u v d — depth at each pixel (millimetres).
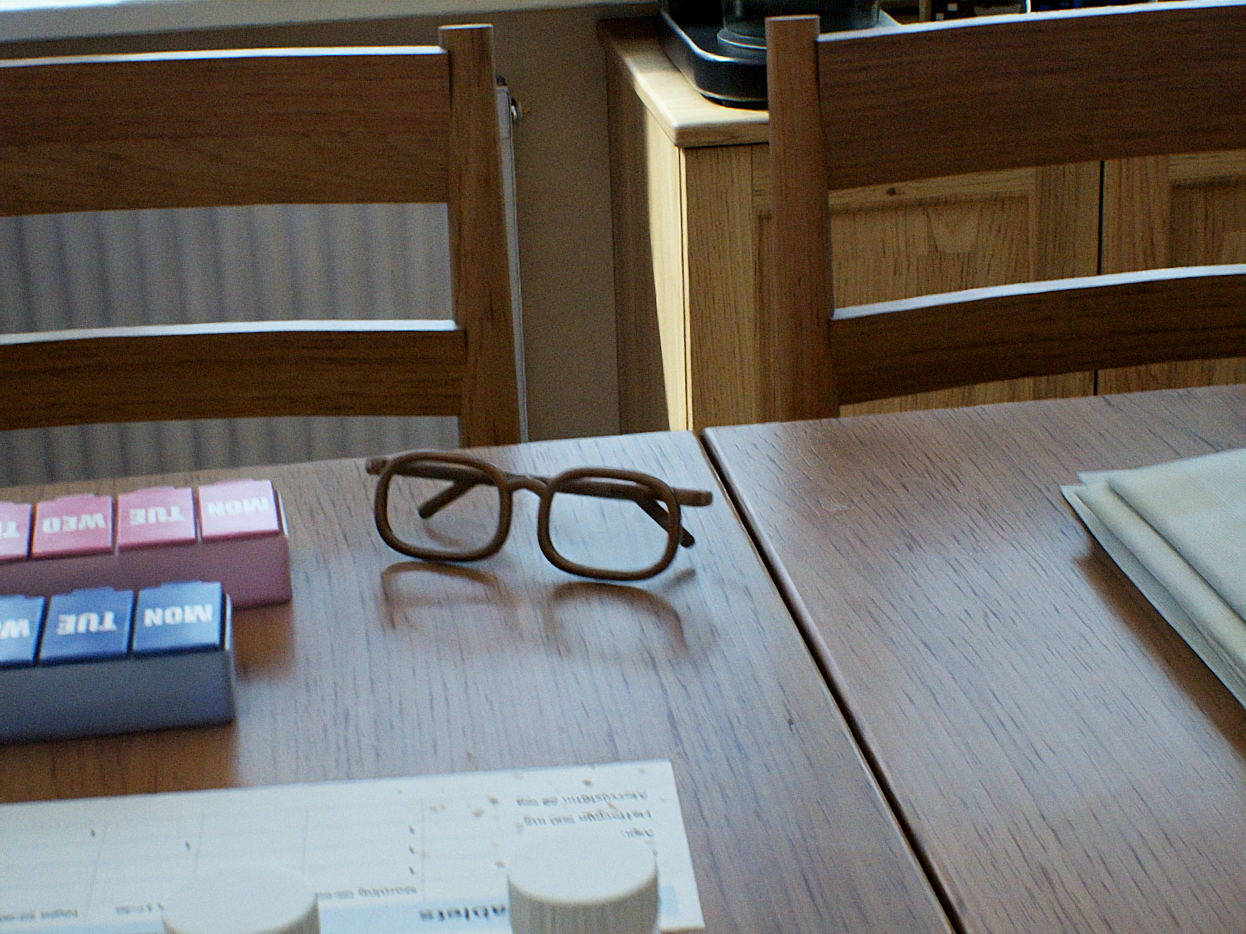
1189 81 1243
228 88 1205
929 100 1213
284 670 869
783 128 1193
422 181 1213
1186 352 1271
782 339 1217
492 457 1057
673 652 871
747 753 799
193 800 782
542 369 2440
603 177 2383
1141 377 2066
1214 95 1246
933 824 752
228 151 1215
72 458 2316
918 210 1997
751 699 835
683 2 2087
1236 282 1261
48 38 2129
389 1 2159
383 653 879
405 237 2291
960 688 837
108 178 1219
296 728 827
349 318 2307
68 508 936
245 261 2280
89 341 1228
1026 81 1224
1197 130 1252
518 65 2335
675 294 2040
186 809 777
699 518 985
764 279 1998
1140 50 1232
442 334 1220
